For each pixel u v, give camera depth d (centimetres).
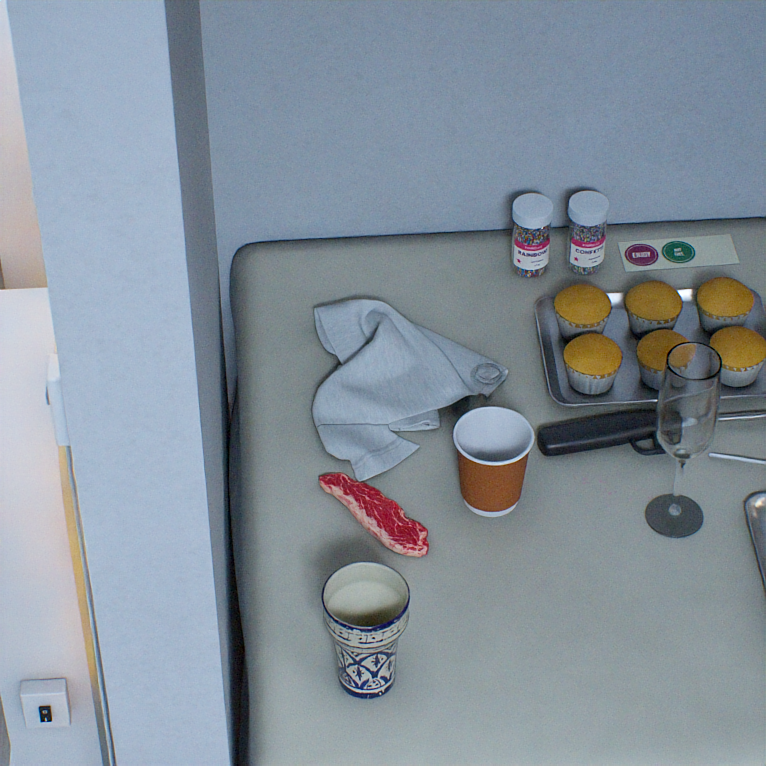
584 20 236.1
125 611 184.2
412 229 254.8
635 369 237.7
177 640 187.2
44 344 224.7
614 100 243.8
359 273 249.3
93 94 147.3
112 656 188.1
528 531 221.5
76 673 244.1
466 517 222.9
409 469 227.7
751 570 217.7
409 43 236.7
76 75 146.1
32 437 222.4
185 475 173.3
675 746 202.8
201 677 190.9
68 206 153.8
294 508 223.9
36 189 152.6
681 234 253.7
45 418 222.4
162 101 148.1
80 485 173.3
